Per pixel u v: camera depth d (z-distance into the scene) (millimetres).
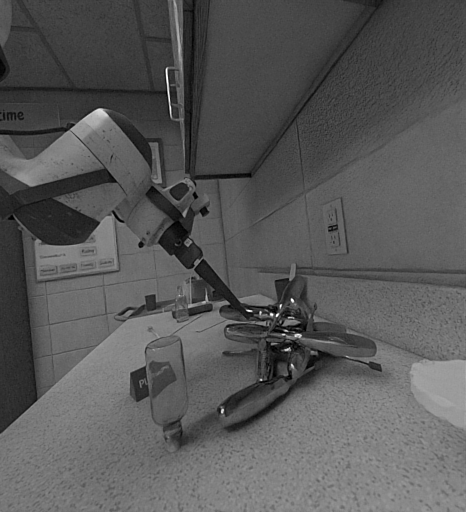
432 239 323
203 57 412
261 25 385
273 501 170
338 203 502
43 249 1648
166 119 1922
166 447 236
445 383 158
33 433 288
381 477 175
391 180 376
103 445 251
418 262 346
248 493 178
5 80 1570
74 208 262
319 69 500
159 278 1856
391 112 362
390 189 379
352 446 206
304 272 691
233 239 1637
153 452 232
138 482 200
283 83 528
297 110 619
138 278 1815
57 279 1674
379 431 218
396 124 356
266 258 1005
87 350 1704
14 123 1639
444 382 159
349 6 372
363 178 433
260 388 268
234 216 1531
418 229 341
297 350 317
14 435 289
